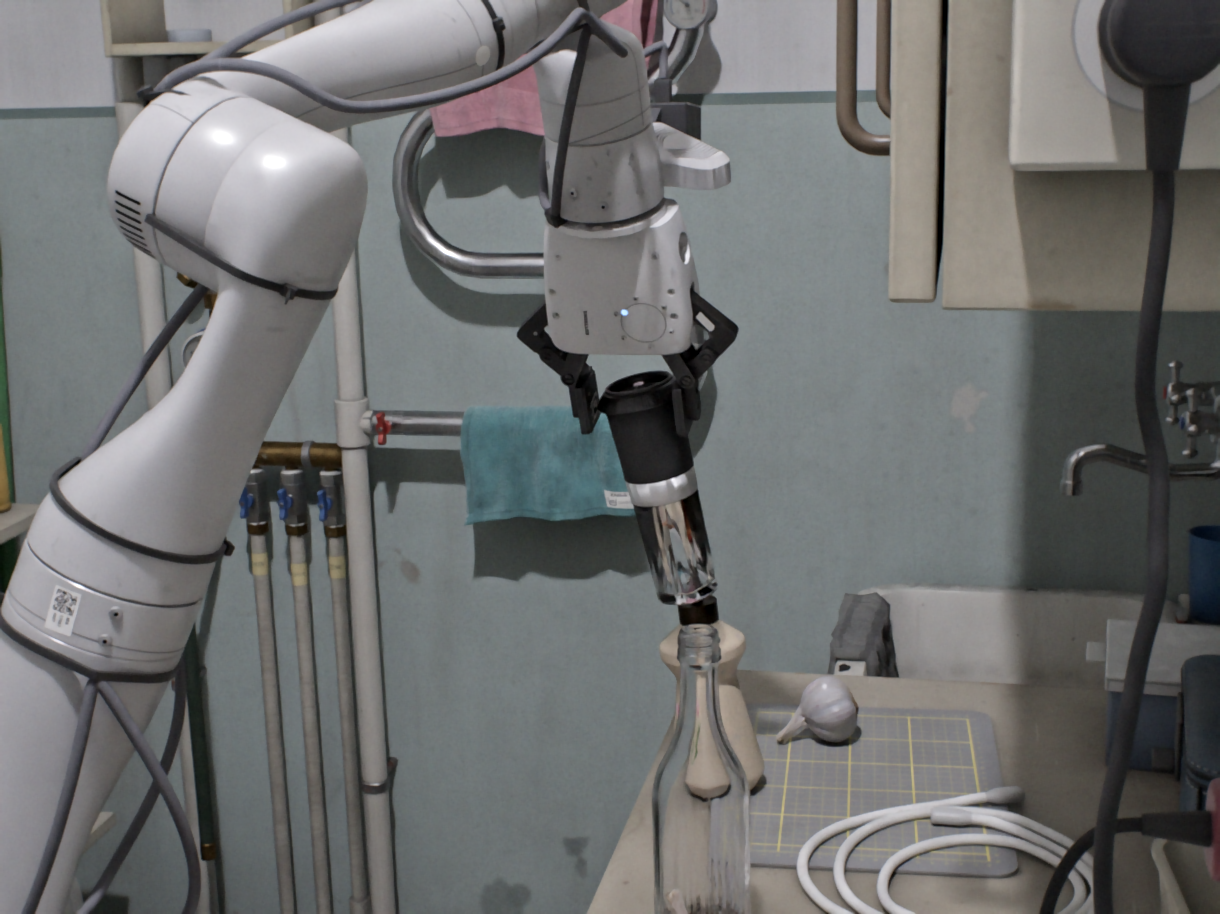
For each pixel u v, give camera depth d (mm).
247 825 2386
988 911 1116
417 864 2342
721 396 2089
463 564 2218
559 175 1022
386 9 868
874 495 2078
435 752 2294
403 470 2203
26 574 805
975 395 2022
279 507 2254
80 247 2224
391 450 2200
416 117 1995
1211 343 1950
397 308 2151
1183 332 1953
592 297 1106
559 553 2185
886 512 2080
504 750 2271
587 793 2260
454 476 2190
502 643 2233
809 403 2067
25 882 826
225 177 753
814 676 1543
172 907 2447
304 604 2213
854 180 1991
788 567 2124
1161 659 1343
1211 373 1958
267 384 796
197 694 2153
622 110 1026
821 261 2022
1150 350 483
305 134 768
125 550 789
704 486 2121
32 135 2200
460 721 2274
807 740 1393
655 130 1123
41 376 2283
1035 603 2004
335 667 2295
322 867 2303
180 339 2226
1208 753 1073
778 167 2006
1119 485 2011
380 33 862
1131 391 1982
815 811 1263
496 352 2137
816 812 1261
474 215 2100
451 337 2145
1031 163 506
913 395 2038
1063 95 499
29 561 805
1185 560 2016
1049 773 1324
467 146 2080
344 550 2249
